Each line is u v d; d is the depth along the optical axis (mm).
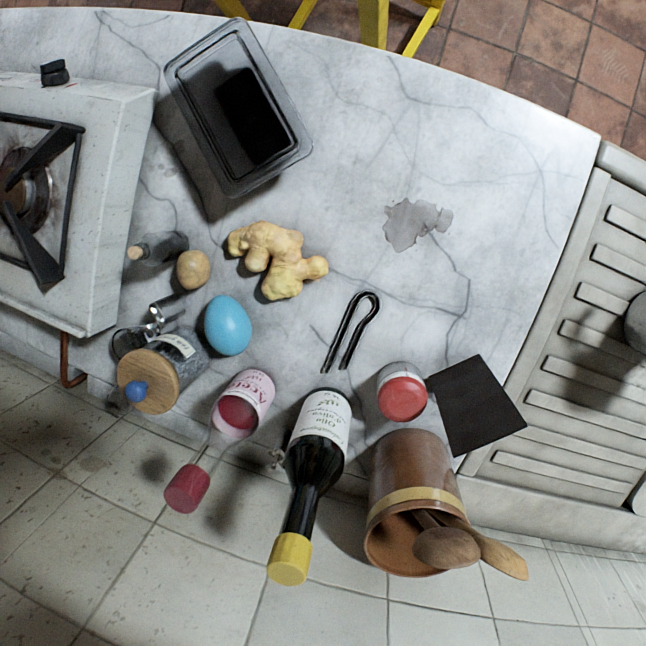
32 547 294
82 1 1145
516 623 369
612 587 442
